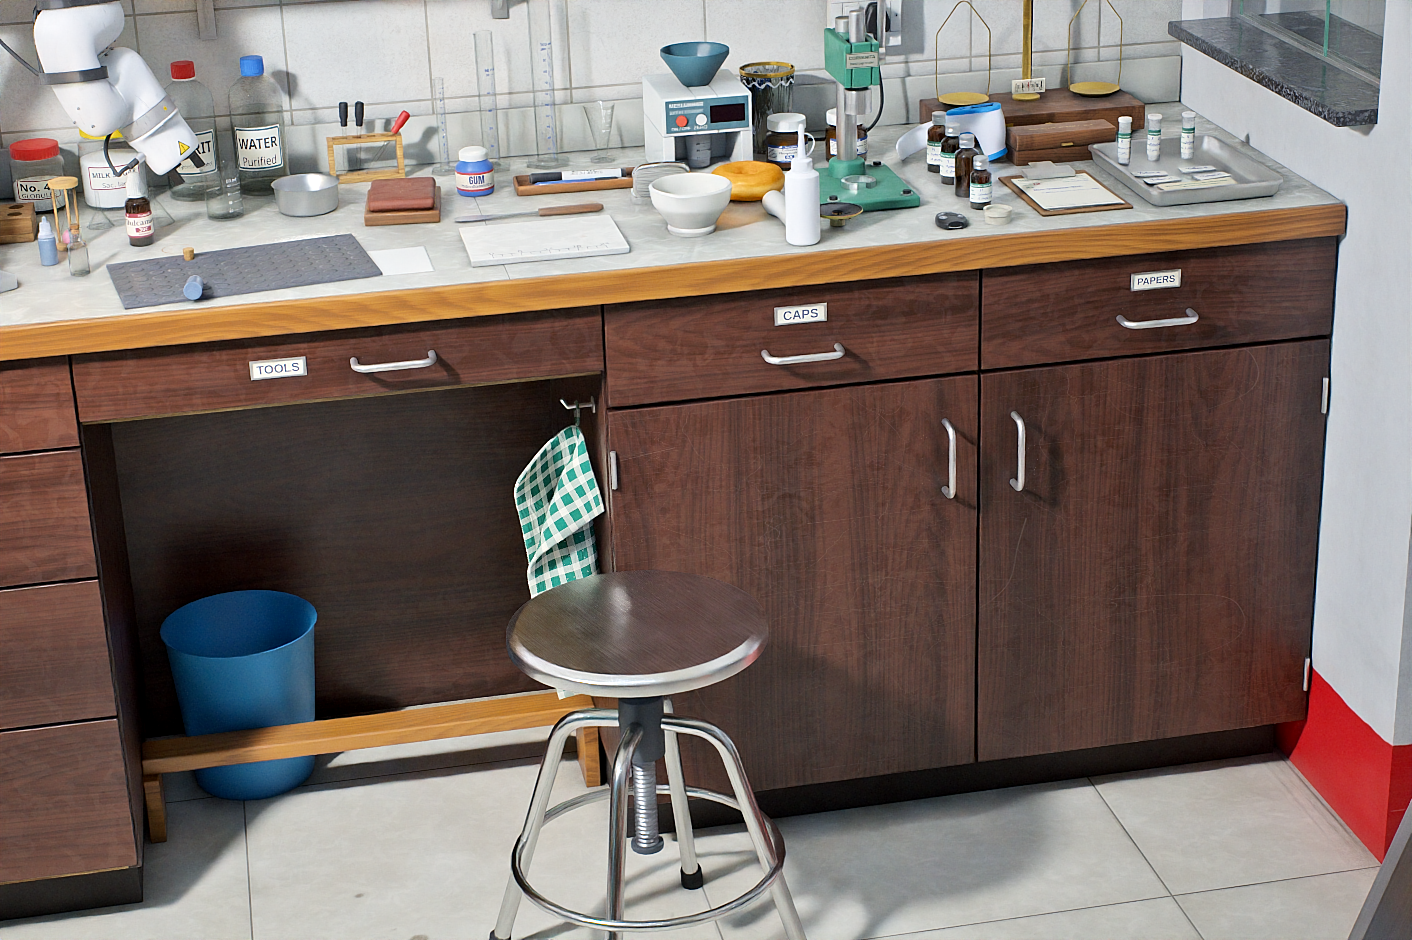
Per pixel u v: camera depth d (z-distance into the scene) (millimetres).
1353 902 3262
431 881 3383
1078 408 3279
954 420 3249
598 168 3509
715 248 3134
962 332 3205
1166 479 3345
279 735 3523
